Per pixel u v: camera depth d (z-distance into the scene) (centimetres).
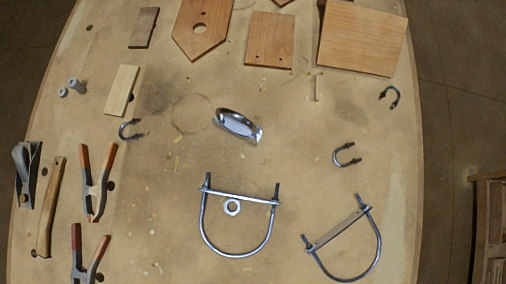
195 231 45.8
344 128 50.6
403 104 52.2
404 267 44.4
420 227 46.2
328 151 49.5
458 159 137.7
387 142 50.1
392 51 49.4
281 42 53.5
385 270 44.1
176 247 45.0
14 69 148.7
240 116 39.9
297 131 50.3
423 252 125.0
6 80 146.7
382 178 48.4
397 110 51.8
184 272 44.0
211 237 45.6
